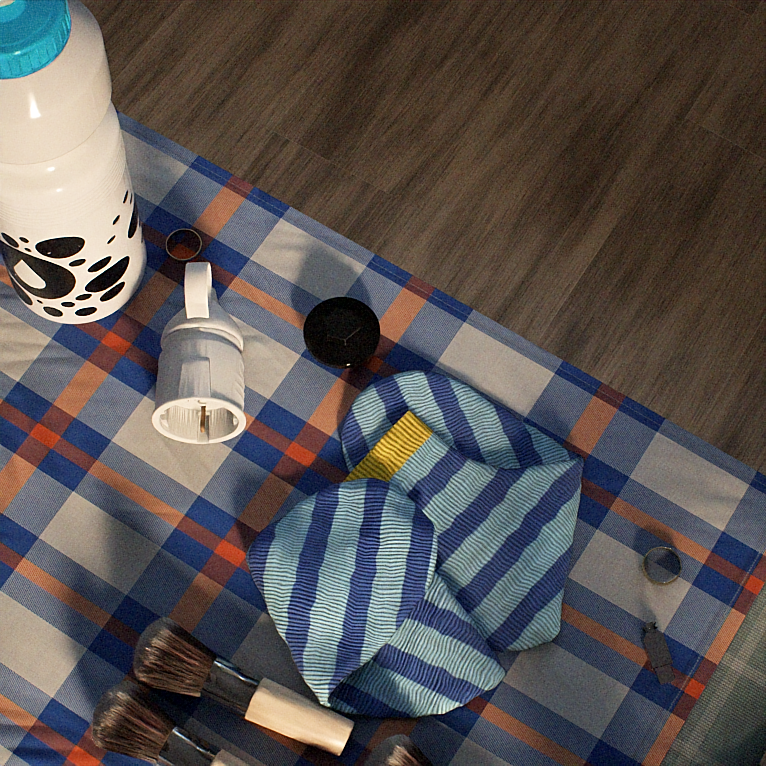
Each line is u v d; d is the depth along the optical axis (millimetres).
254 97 1969
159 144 938
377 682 805
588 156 1940
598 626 825
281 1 2028
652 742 801
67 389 875
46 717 803
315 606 807
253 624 824
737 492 855
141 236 875
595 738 802
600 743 801
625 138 1951
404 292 901
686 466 861
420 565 816
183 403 861
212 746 780
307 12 2021
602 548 842
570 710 808
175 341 845
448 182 1923
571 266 1880
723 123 1963
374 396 867
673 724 805
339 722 786
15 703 805
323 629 804
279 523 833
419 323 893
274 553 820
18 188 768
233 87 1974
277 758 796
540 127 1956
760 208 1915
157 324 891
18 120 712
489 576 828
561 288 1868
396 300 899
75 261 826
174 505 849
